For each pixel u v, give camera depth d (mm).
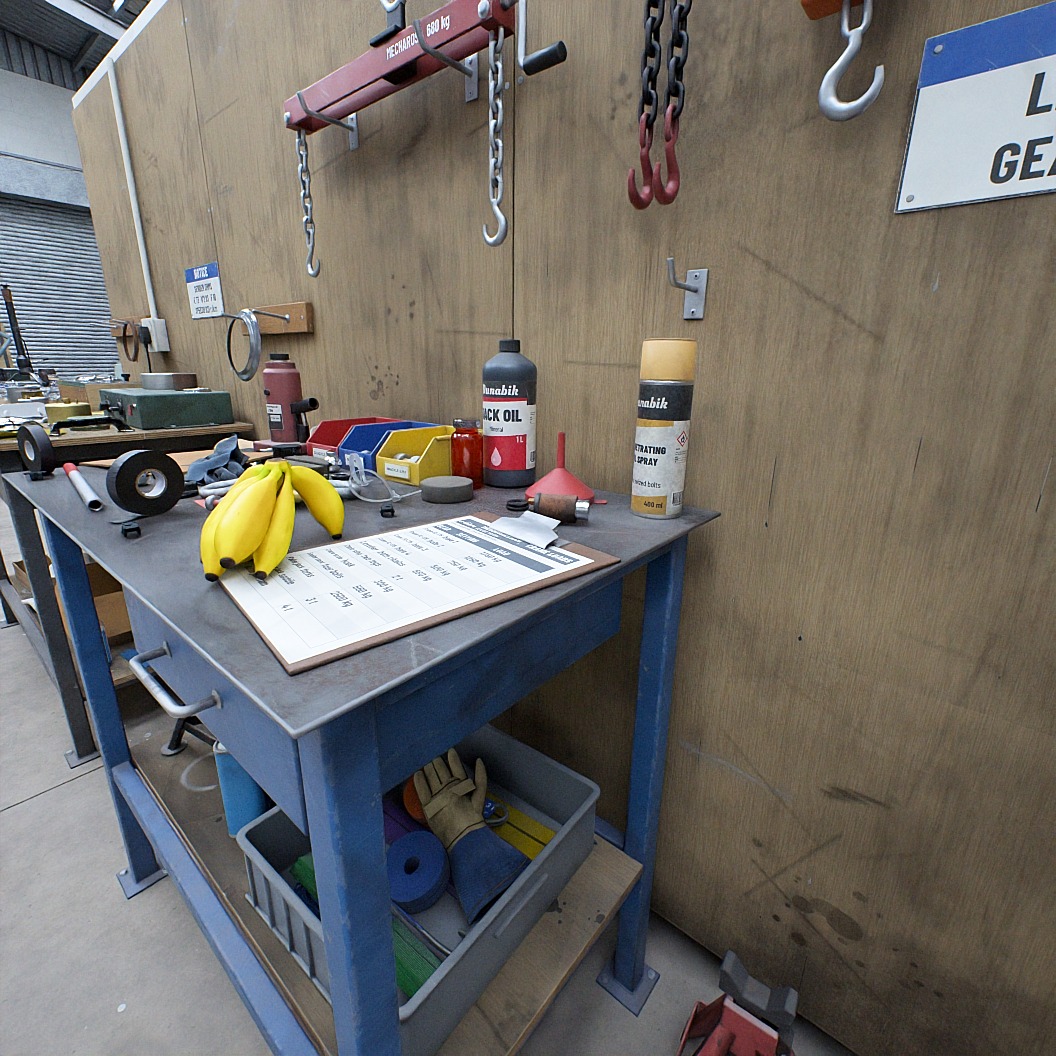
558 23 751
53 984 950
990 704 594
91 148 2054
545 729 1077
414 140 971
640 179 722
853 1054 868
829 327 618
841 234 592
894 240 564
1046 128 478
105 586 1920
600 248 781
